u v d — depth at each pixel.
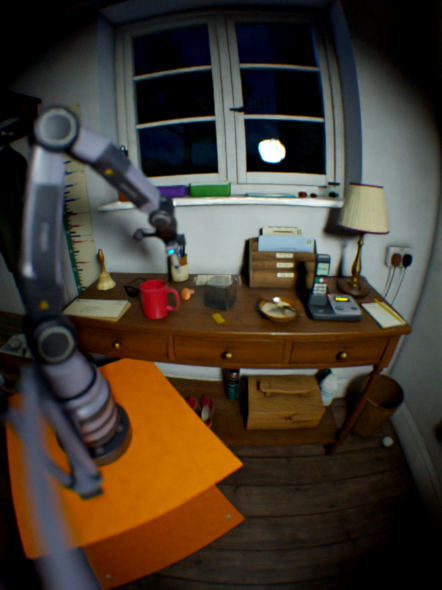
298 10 0.660
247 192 1.086
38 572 0.351
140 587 0.385
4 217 1.077
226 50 0.835
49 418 0.205
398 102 0.613
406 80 0.555
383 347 0.601
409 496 0.490
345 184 0.953
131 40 0.890
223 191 0.955
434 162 0.656
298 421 0.895
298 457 0.901
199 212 0.984
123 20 0.802
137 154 1.132
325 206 0.844
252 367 0.715
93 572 0.421
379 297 0.732
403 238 0.824
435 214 0.738
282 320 0.651
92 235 1.118
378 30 0.490
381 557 0.296
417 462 0.586
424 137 0.631
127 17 0.781
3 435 0.994
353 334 0.583
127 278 1.060
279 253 0.880
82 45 0.764
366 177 0.781
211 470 0.444
